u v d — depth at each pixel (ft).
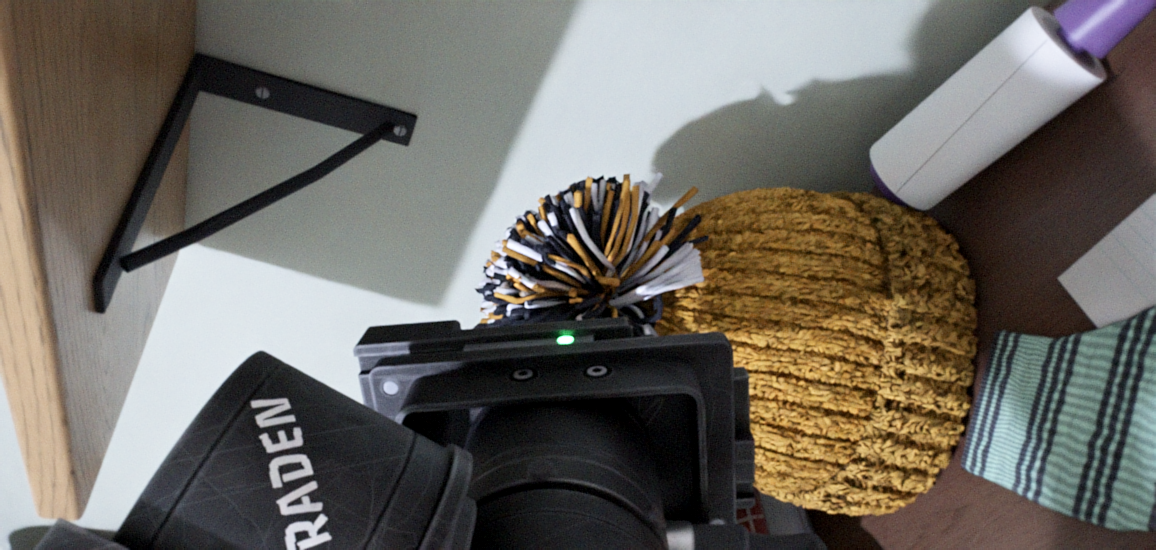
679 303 1.202
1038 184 1.249
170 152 1.283
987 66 1.194
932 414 1.246
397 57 1.417
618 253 1.147
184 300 1.907
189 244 1.161
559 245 1.128
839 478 1.245
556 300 1.165
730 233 1.229
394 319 2.022
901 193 1.337
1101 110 1.174
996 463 1.200
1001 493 1.195
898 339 1.223
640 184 1.228
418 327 0.799
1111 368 1.066
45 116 0.725
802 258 1.200
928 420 1.226
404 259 1.844
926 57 1.494
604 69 1.467
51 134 0.751
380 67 1.430
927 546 1.302
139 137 1.104
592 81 1.487
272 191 1.278
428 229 1.770
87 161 0.884
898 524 1.370
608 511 0.529
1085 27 1.107
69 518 1.278
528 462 0.574
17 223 0.758
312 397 0.450
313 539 0.394
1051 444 1.124
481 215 1.747
